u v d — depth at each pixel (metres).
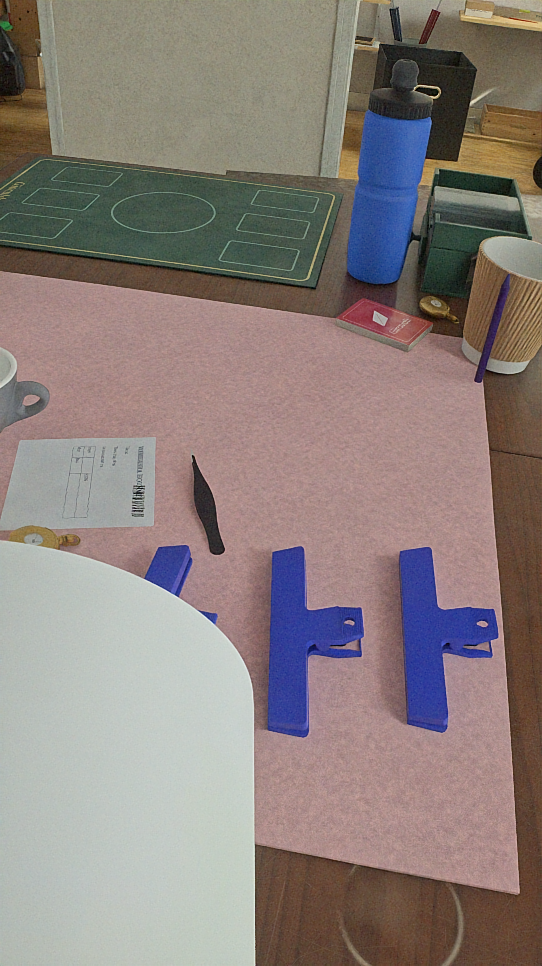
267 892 0.355
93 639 0.229
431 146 3.702
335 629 0.454
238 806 0.245
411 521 0.563
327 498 0.576
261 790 0.393
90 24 2.003
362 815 0.385
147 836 0.199
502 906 0.357
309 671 0.453
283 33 1.938
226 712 0.260
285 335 0.766
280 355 0.735
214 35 1.970
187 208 1.019
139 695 0.227
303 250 0.935
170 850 0.203
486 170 3.678
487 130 4.107
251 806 0.264
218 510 0.557
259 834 0.374
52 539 0.506
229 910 0.215
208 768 0.235
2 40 3.983
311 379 0.705
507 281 0.650
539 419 0.687
